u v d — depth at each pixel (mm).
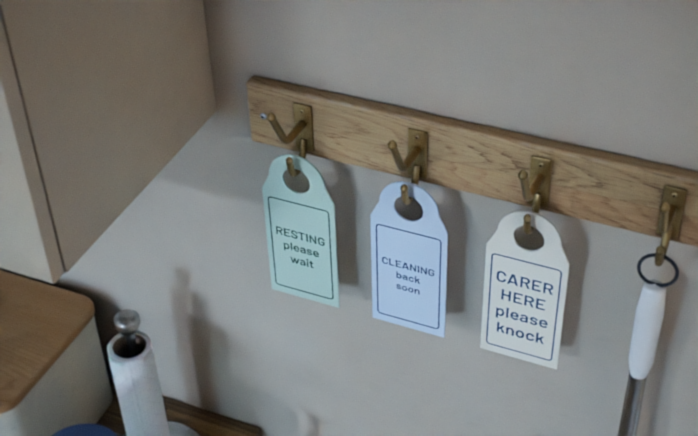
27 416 1504
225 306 1535
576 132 1146
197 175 1407
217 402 1675
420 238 1255
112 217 1169
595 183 1151
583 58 1094
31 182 1030
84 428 1403
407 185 1217
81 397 1620
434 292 1295
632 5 1041
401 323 1348
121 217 1513
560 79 1118
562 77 1115
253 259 1456
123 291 1608
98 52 1077
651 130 1110
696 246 1148
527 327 1269
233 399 1654
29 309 1594
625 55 1074
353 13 1170
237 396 1646
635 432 1289
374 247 1292
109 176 1146
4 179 1035
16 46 964
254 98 1269
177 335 1617
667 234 1142
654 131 1109
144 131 1188
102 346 1709
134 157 1181
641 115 1105
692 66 1053
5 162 1020
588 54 1089
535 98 1142
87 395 1634
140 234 1518
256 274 1471
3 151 1012
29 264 1097
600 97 1111
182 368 1660
